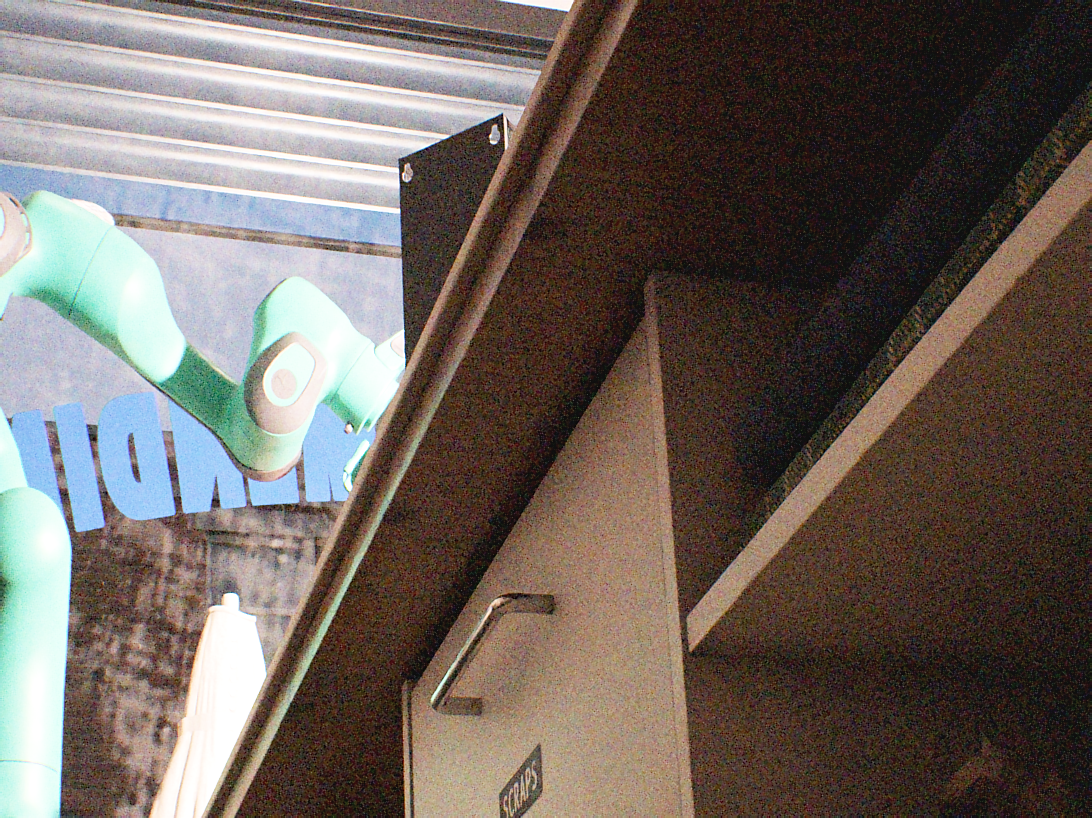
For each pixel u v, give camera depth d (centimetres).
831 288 129.1
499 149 179.1
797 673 119.2
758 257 125.3
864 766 118.6
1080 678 125.2
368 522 156.2
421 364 139.6
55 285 253.6
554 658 140.2
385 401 262.1
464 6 429.4
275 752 191.7
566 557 138.9
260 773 196.2
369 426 263.2
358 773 198.5
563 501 140.2
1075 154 84.2
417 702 175.3
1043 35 87.3
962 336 89.3
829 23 106.7
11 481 244.4
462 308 133.5
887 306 101.6
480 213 125.9
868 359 105.1
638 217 120.5
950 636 118.1
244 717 314.7
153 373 263.3
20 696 230.9
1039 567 110.6
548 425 141.5
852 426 98.9
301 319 260.7
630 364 128.9
